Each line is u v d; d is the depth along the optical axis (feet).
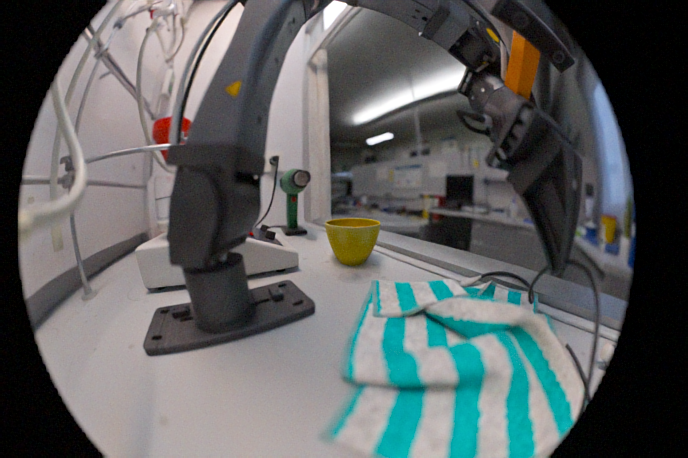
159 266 0.574
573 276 0.912
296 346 0.429
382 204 11.069
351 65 7.433
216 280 0.396
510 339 0.211
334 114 14.630
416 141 18.579
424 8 0.237
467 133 12.547
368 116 14.812
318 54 2.070
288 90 2.069
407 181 8.972
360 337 0.448
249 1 0.206
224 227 0.352
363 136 21.139
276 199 2.307
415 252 0.987
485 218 3.822
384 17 3.601
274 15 0.237
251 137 0.364
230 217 0.347
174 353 0.305
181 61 1.176
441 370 0.227
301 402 0.260
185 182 0.306
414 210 8.777
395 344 0.404
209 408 0.197
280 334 0.473
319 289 0.748
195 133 0.301
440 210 5.278
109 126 0.510
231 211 0.345
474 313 0.344
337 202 19.257
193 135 0.302
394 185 9.902
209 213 0.320
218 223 0.338
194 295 0.383
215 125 0.299
